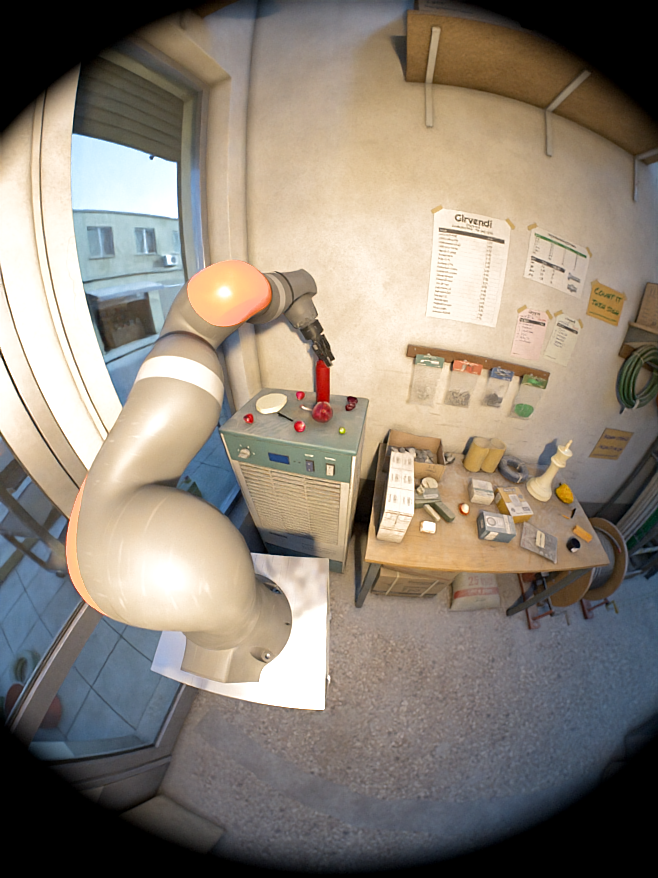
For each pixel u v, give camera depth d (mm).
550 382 767
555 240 466
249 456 797
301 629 398
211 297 297
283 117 406
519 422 913
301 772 354
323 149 487
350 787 294
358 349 928
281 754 422
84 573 115
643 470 773
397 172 502
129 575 124
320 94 333
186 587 146
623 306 463
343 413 848
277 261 779
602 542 757
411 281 727
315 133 447
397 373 947
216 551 185
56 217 140
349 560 1355
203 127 351
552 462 732
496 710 501
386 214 605
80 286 251
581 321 583
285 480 831
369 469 1293
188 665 217
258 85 301
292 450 727
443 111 310
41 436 240
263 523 1094
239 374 976
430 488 834
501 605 992
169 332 281
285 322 926
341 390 1055
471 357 810
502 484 883
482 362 807
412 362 904
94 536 130
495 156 366
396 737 494
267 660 326
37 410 223
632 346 520
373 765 384
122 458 186
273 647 333
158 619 130
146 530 151
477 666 729
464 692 629
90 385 333
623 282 414
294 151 500
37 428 237
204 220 589
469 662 758
